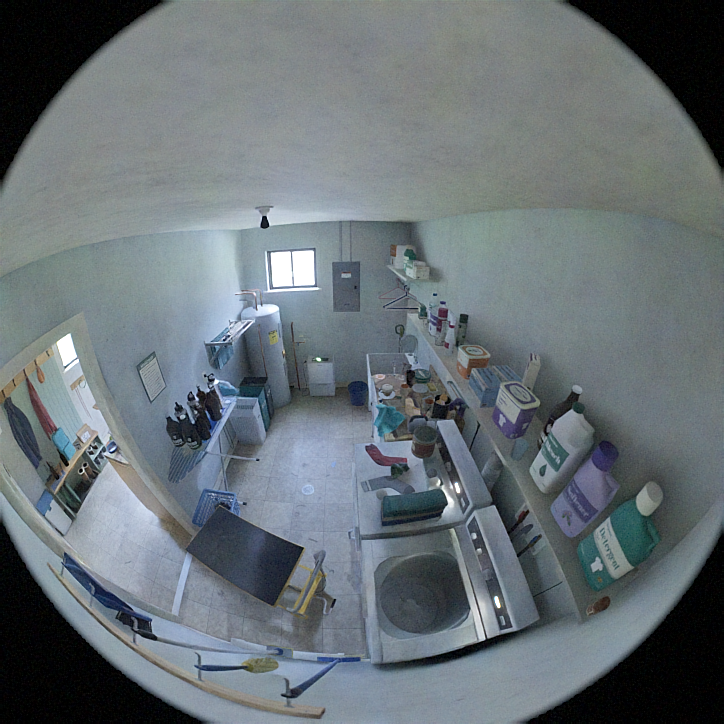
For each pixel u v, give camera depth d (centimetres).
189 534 152.2
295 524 186.7
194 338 198.1
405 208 158.3
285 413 332.8
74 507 100.5
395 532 107.3
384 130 35.8
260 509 196.3
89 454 163.5
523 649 23.1
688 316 21.9
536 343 95.8
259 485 222.2
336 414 335.2
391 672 39.6
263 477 232.4
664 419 29.7
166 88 9.9
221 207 103.3
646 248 33.6
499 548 77.8
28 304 29.8
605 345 56.5
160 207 65.8
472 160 46.5
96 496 137.4
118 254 93.9
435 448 161.7
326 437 294.7
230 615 94.1
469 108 23.0
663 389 31.6
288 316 342.6
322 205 145.6
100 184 23.0
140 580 85.0
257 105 22.1
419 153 47.6
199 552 99.1
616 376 51.3
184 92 12.5
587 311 64.3
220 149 35.0
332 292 333.0
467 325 168.1
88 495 131.1
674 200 12.7
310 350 367.2
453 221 174.7
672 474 21.4
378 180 79.4
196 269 194.2
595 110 9.8
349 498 217.2
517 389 85.9
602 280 55.2
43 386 107.7
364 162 57.6
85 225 39.8
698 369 18.5
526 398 80.2
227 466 238.5
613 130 11.0
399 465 146.9
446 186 79.7
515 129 25.2
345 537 178.4
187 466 134.3
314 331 355.0
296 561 109.1
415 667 42.8
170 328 160.7
